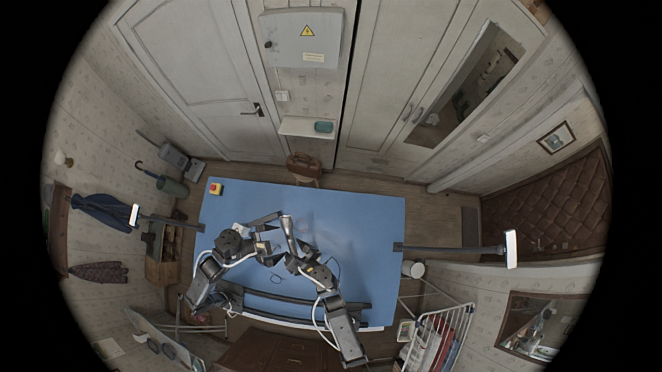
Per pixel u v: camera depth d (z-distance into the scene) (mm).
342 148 1500
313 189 986
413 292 1585
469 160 1217
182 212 1781
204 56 592
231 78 781
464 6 235
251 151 1736
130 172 1004
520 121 590
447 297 1127
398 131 1137
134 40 273
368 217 945
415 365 633
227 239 387
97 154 539
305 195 974
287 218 578
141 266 1071
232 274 818
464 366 486
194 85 790
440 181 1676
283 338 1296
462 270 1057
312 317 439
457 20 310
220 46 555
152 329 590
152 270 1119
